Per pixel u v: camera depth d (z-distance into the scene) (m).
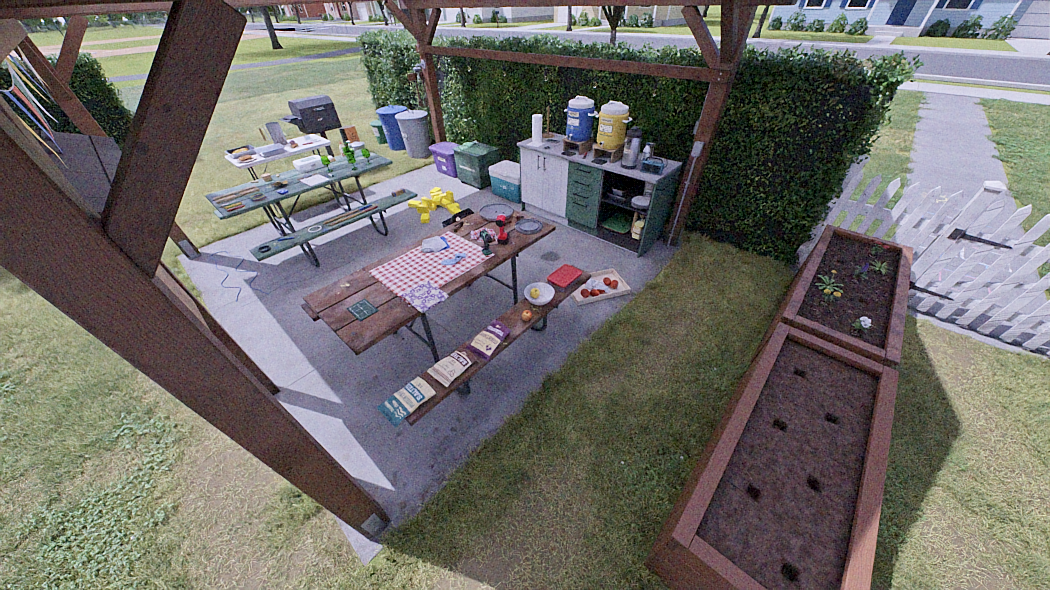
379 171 5.905
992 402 2.386
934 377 2.554
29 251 0.581
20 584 1.723
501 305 3.267
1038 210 4.337
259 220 4.572
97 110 5.942
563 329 3.014
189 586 1.728
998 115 7.625
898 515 1.875
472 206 4.819
